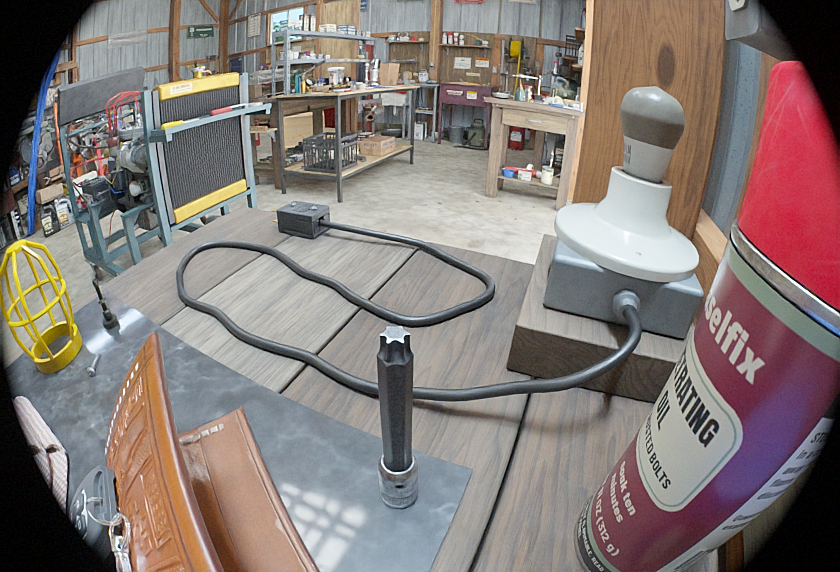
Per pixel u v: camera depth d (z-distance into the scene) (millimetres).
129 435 111
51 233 2480
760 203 62
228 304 292
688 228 329
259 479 151
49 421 147
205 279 323
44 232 2402
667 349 203
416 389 211
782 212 54
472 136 5051
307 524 142
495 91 4867
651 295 206
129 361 215
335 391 222
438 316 283
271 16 5723
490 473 176
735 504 66
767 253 59
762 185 61
